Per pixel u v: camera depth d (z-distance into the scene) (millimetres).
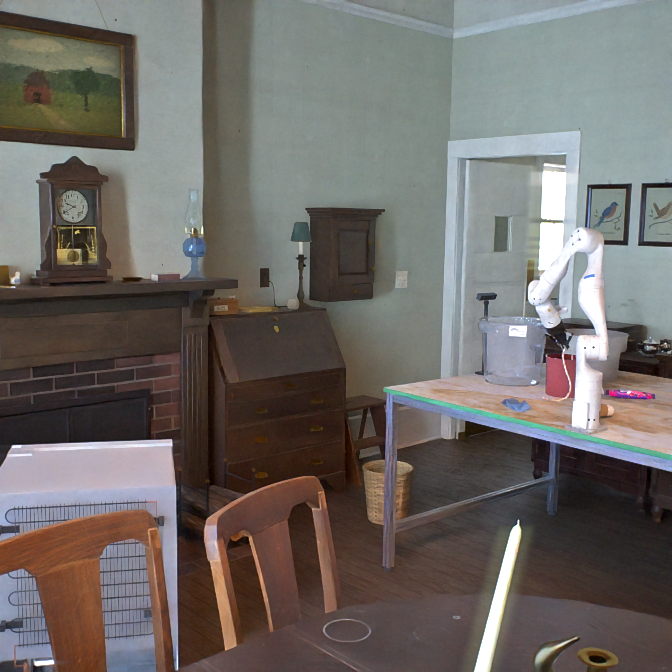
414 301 5953
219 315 4504
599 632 1714
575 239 3100
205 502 4006
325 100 5194
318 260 5187
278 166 5005
